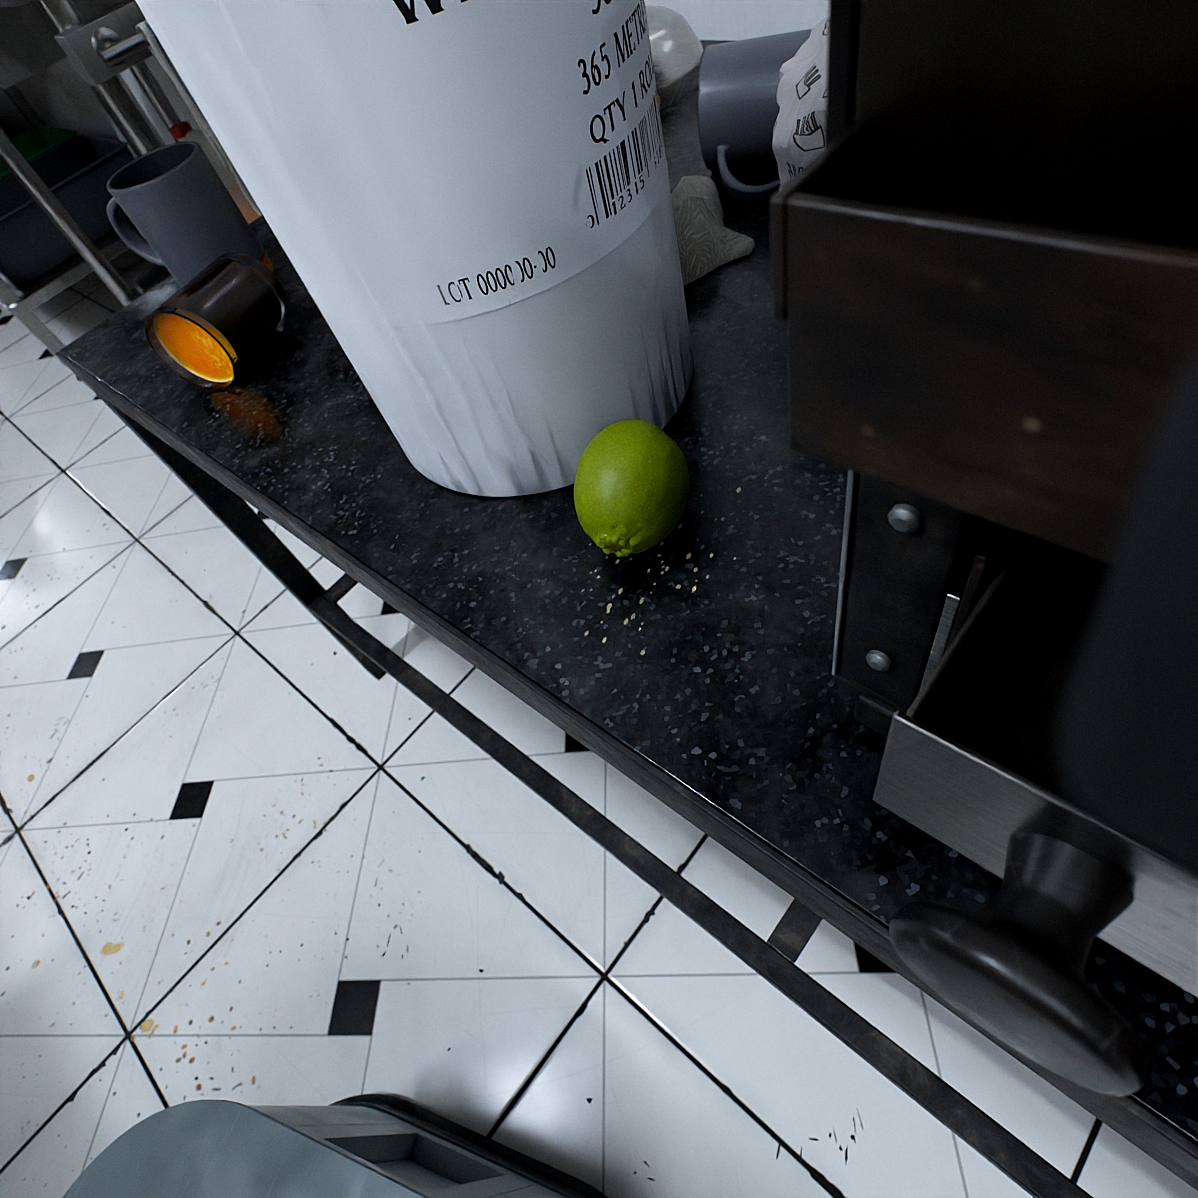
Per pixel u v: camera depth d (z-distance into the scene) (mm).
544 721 1057
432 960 897
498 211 295
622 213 328
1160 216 102
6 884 1108
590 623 362
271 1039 887
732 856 887
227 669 1262
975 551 211
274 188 301
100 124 2136
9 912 1078
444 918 924
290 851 1029
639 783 344
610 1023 813
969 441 120
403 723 1112
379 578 416
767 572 356
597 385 377
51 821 1158
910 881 263
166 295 713
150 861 1073
